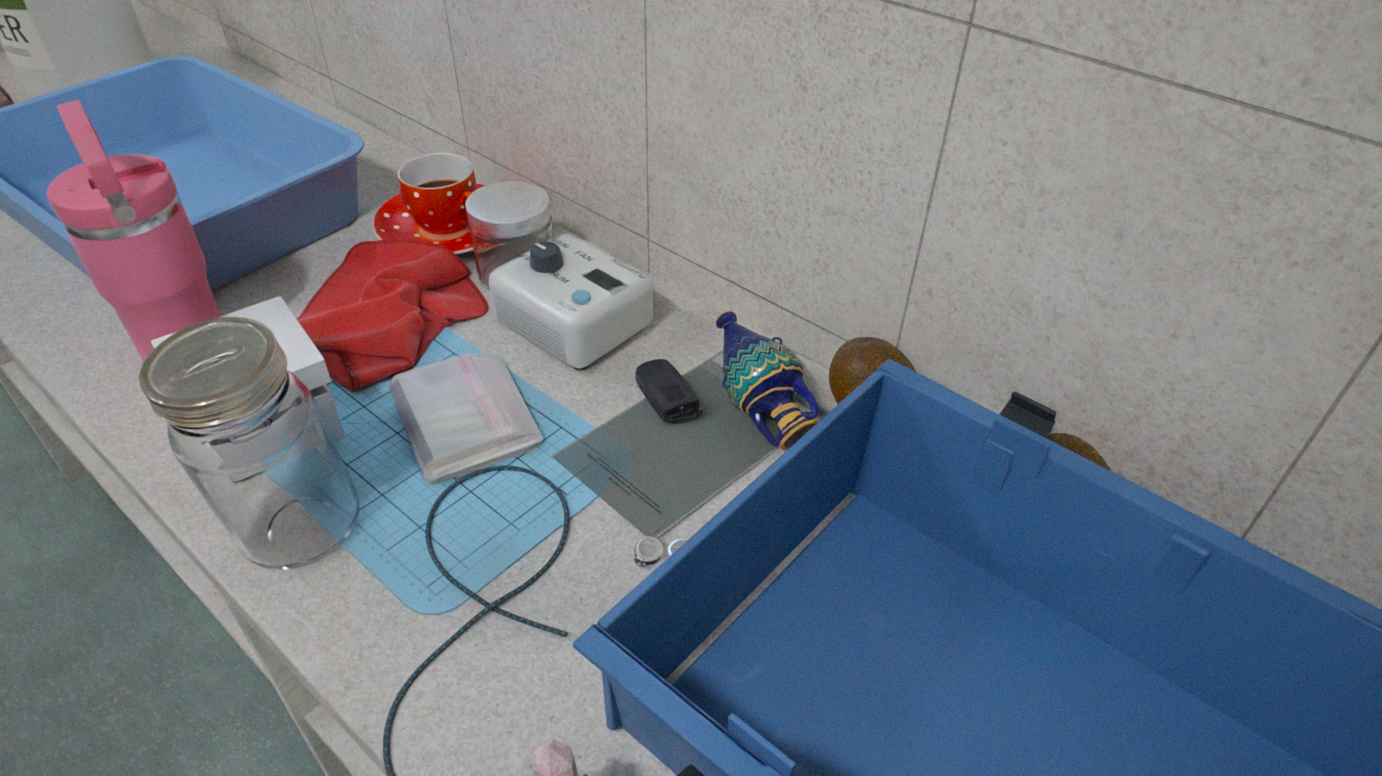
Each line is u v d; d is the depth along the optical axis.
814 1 0.664
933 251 0.707
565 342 0.812
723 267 0.882
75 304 0.899
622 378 0.835
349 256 0.963
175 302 0.761
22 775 1.396
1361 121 0.479
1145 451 0.671
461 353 0.852
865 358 0.740
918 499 0.690
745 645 0.624
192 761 1.421
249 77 1.311
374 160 1.133
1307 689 0.547
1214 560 0.551
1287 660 0.548
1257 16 0.486
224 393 0.544
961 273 0.700
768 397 0.759
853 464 0.701
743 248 0.850
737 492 0.734
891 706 0.592
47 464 1.883
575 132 0.928
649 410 0.801
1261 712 0.575
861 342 0.757
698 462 0.755
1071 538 0.613
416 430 0.750
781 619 0.640
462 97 1.033
